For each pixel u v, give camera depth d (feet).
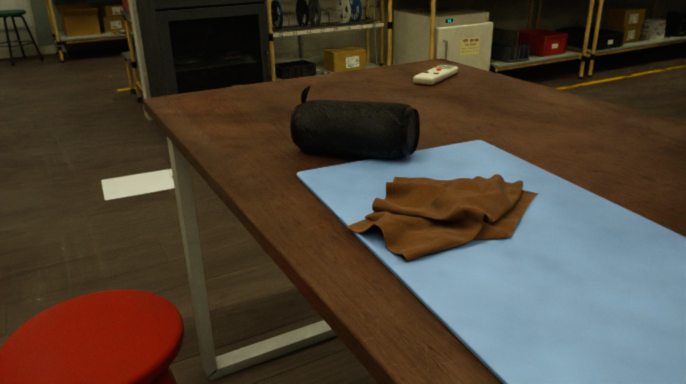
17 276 6.547
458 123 3.428
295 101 3.945
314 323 5.506
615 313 1.682
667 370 1.461
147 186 8.751
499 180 2.439
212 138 3.252
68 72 16.542
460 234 2.087
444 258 1.982
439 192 2.350
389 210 2.245
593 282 1.831
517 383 1.428
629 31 15.690
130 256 6.915
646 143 3.053
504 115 3.561
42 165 9.756
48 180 9.143
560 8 16.506
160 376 3.091
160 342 3.122
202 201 8.317
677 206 2.356
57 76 16.083
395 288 1.847
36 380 2.870
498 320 1.661
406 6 14.064
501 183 2.435
